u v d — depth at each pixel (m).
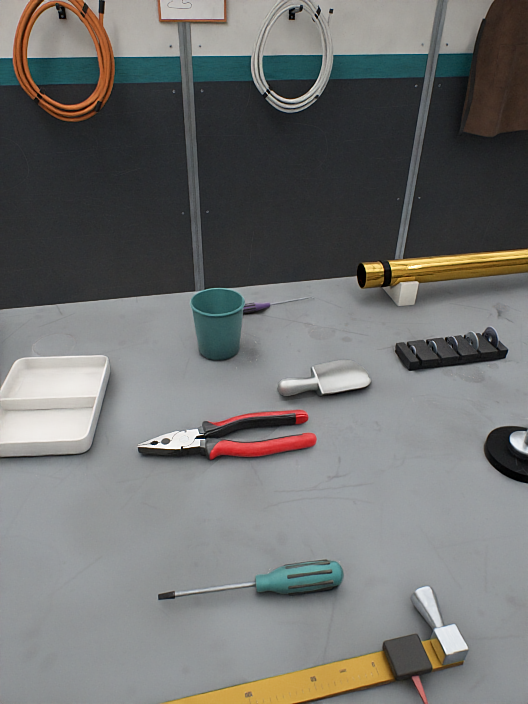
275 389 0.711
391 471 0.597
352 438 0.638
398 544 0.521
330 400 0.694
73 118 1.852
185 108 1.983
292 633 0.449
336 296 0.918
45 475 0.584
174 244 2.269
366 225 2.422
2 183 1.989
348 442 0.633
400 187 2.355
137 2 1.775
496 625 0.457
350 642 0.444
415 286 0.880
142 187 2.109
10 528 0.528
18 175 1.986
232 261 2.373
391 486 0.579
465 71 2.139
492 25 1.985
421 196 2.402
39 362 0.719
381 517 0.546
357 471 0.596
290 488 0.575
